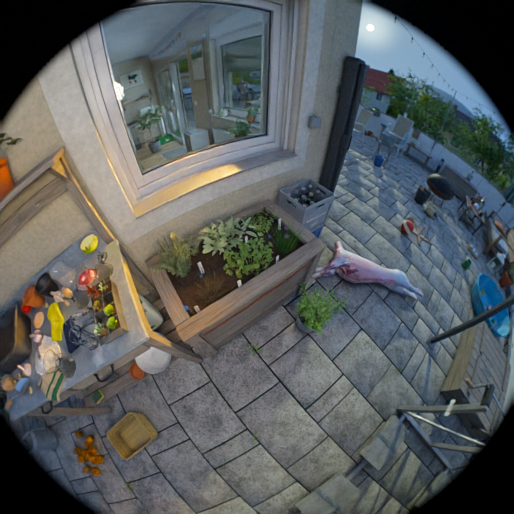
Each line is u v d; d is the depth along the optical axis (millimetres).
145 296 1244
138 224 852
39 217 440
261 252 995
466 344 1040
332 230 1998
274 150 1174
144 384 1128
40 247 507
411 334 1315
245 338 1414
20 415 232
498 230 1838
